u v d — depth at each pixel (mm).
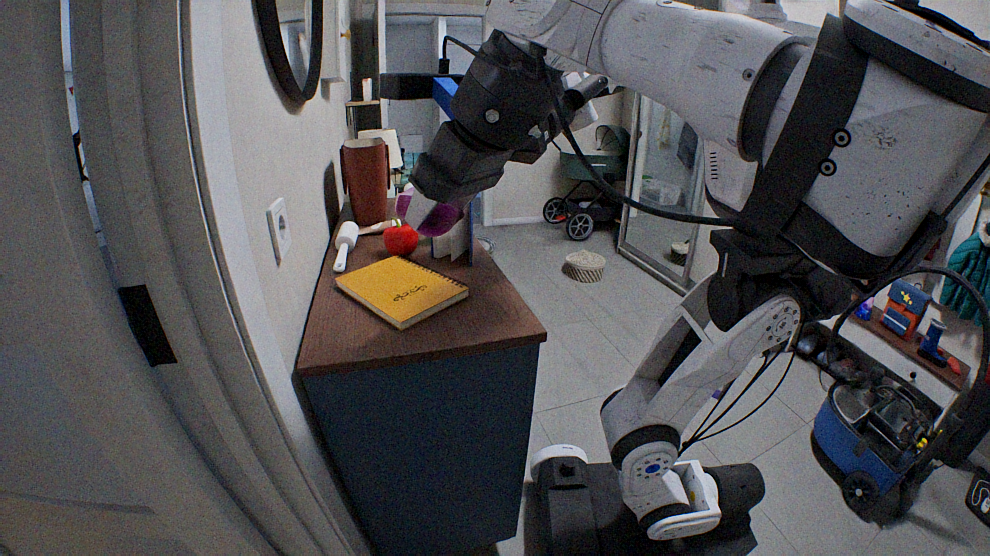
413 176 357
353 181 1003
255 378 369
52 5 133
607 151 3602
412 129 5444
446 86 355
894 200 101
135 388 280
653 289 2550
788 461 1145
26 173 165
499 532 877
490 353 585
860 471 875
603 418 728
